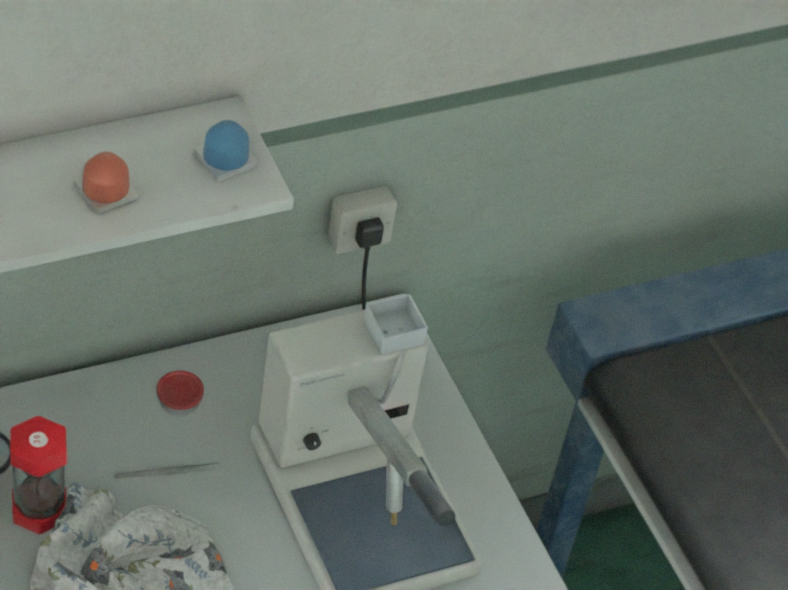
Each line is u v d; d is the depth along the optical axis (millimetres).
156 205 2607
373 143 2914
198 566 2802
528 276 3289
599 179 3160
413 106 2884
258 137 2696
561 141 3058
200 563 2807
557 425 3665
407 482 2677
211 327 3105
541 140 3039
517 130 3003
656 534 3019
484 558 2885
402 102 2869
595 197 3192
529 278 3294
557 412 3632
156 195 2618
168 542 2849
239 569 2847
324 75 2773
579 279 3345
